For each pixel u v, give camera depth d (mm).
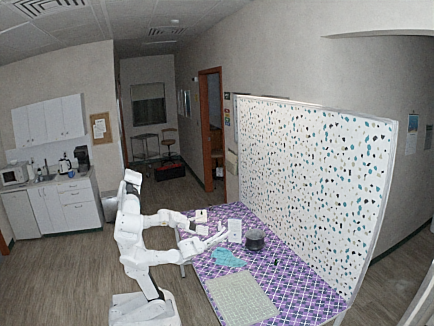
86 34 2645
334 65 1516
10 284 2162
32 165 3242
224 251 1823
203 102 4320
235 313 1260
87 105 3476
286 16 1687
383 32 979
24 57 2770
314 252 1526
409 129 2004
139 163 6730
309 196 1531
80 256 2951
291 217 1760
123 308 1747
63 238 3331
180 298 2351
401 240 2641
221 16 2695
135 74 6005
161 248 3202
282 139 1737
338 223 1289
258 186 2201
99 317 2010
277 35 1873
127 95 6106
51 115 3058
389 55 1670
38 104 2936
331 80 1541
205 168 4693
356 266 1153
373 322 1692
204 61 3820
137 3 1910
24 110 2874
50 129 3109
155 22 2731
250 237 1882
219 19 2843
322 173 1383
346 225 1227
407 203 2402
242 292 1420
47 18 1626
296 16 1576
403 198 2321
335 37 1376
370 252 1034
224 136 3480
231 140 3263
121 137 4296
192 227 1834
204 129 4471
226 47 2915
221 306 1319
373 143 991
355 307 1944
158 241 3357
